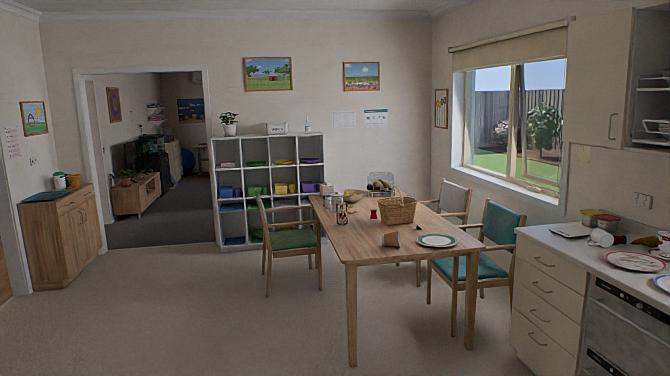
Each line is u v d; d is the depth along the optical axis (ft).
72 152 15.269
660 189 7.367
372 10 15.956
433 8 15.833
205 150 34.242
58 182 14.129
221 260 15.221
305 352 9.538
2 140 11.806
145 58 15.117
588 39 7.419
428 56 16.948
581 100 7.708
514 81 12.261
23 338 10.245
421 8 15.905
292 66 16.092
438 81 16.520
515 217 9.807
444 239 9.239
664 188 7.286
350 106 16.777
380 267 14.204
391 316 11.006
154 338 10.225
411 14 16.416
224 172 16.331
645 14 6.488
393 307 11.476
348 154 17.133
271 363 9.162
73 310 11.680
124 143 23.114
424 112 17.363
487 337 9.875
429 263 11.251
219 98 15.842
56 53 14.554
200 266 14.710
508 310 11.076
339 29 16.136
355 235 9.787
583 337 6.880
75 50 14.648
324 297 12.181
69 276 13.081
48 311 11.631
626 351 5.976
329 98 16.571
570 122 8.035
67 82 14.797
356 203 12.712
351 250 8.838
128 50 14.964
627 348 5.957
